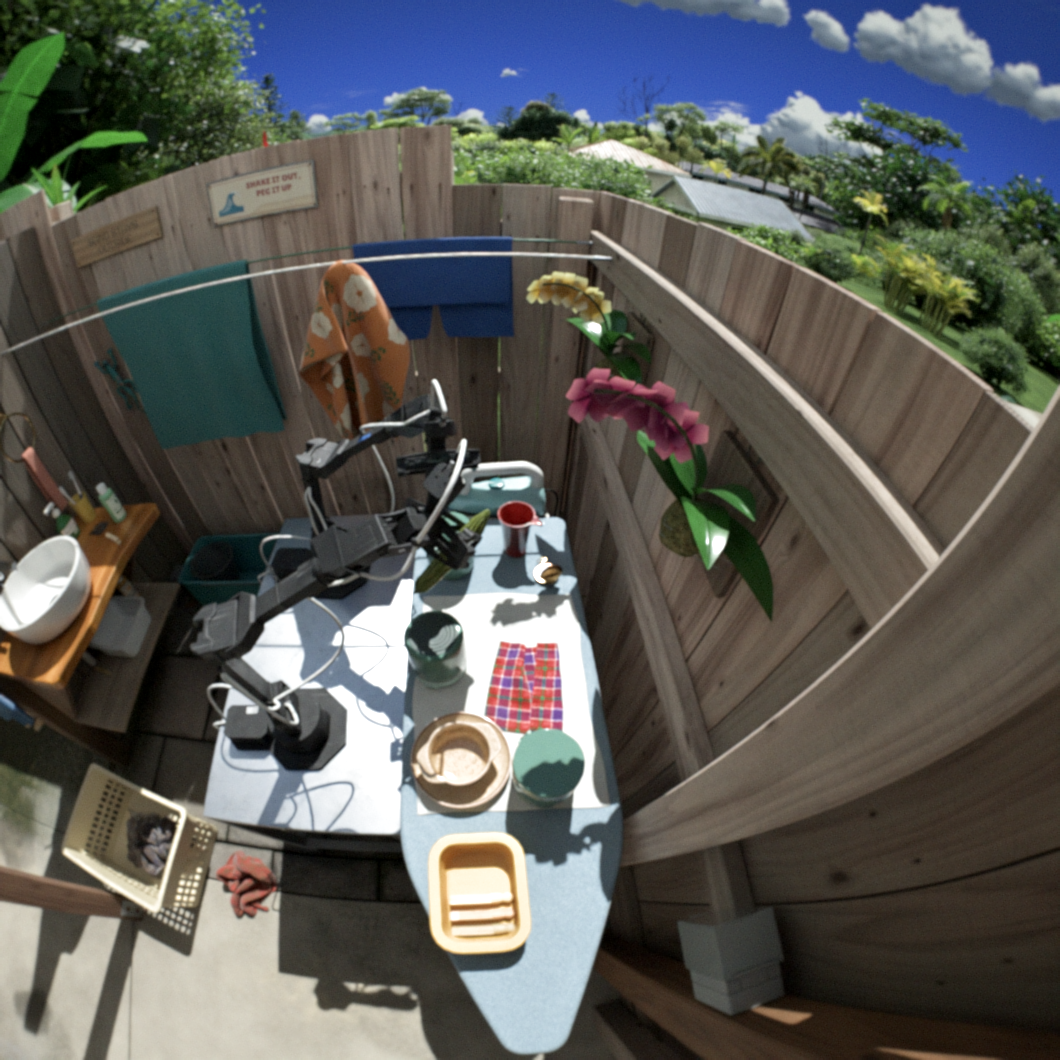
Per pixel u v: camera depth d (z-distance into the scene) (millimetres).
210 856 1100
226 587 1690
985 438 217
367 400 1165
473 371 1477
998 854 161
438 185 1021
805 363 416
